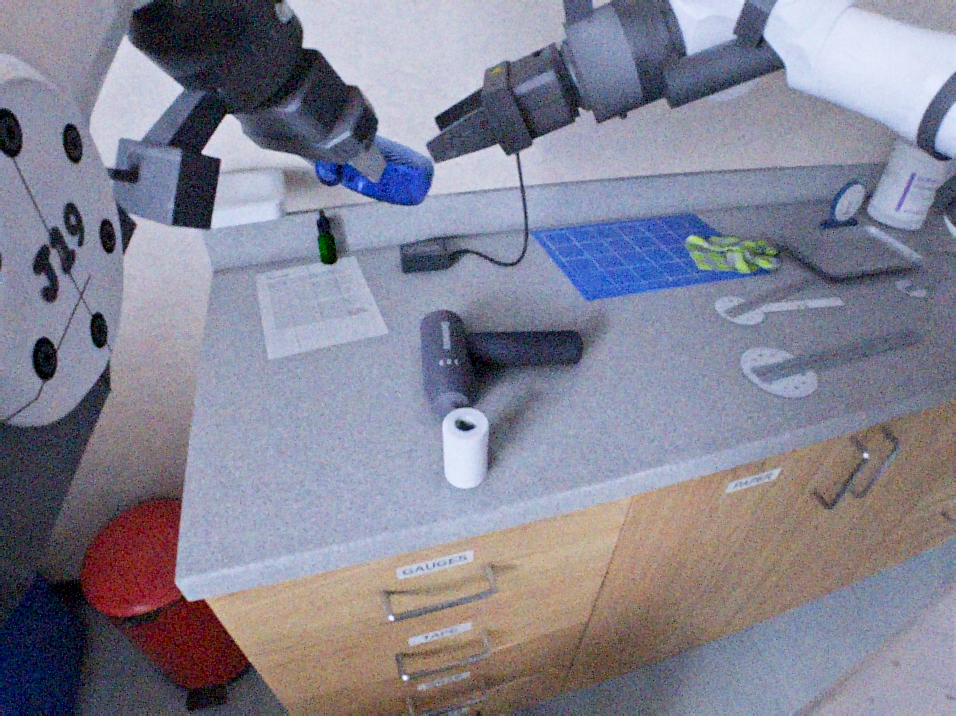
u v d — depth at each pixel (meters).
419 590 0.653
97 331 0.125
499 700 1.034
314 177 0.864
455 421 0.538
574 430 0.632
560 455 0.603
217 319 0.790
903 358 0.745
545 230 1.012
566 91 0.426
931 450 0.891
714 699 1.216
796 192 1.148
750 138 1.047
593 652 1.003
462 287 0.861
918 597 1.391
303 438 0.616
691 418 0.648
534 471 0.585
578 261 0.925
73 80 0.166
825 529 0.963
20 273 0.095
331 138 0.380
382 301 0.829
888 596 1.399
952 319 0.829
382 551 0.536
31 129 0.097
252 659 0.654
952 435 0.882
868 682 0.075
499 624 0.787
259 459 0.591
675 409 0.660
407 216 0.936
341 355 0.729
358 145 0.390
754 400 0.674
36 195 0.100
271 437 0.616
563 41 0.424
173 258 0.877
